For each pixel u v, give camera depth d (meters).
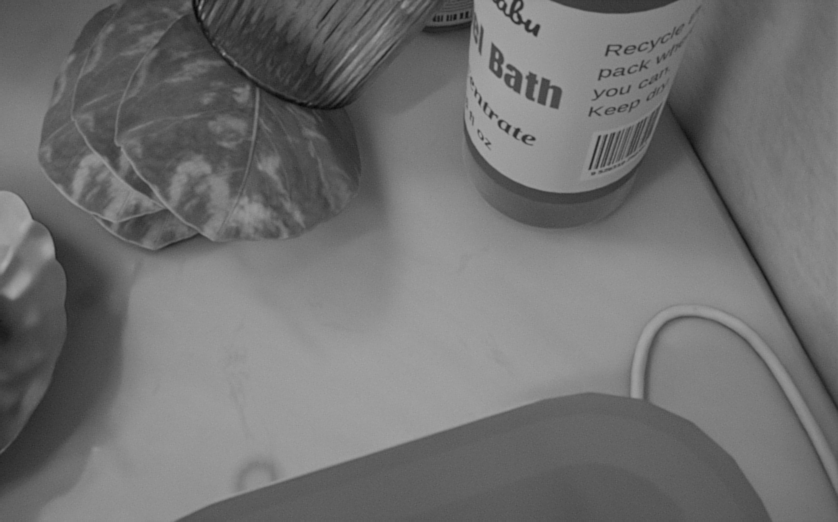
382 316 0.337
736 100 0.343
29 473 0.308
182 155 0.297
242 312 0.336
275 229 0.301
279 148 0.320
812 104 0.300
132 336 0.331
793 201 0.325
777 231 0.340
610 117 0.293
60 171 0.331
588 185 0.326
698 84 0.366
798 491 0.313
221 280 0.342
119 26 0.340
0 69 0.382
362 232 0.353
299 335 0.333
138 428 0.316
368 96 0.382
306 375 0.326
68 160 0.333
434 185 0.363
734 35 0.332
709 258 0.352
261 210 0.302
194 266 0.344
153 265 0.344
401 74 0.387
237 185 0.303
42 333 0.313
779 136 0.323
